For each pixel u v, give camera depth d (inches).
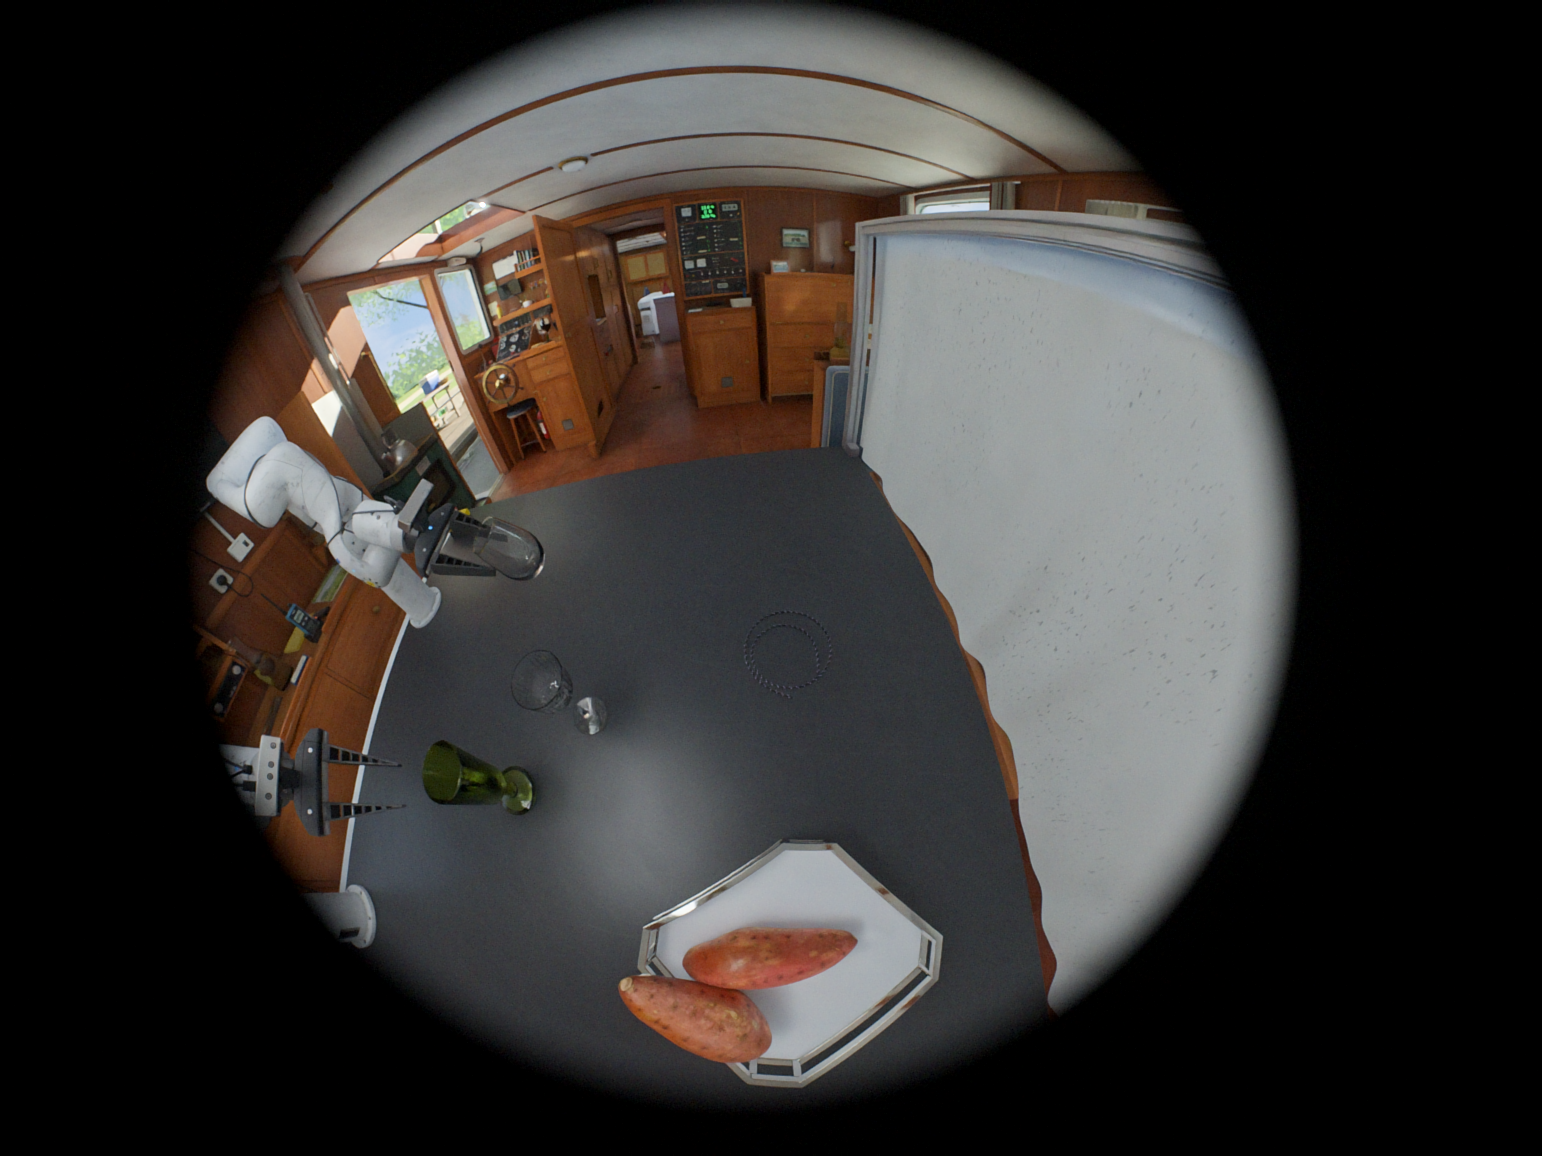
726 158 38.46
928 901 9.07
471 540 29.53
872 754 15.44
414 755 14.07
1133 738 5.71
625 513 29.63
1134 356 4.57
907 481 24.54
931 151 24.44
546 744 16.30
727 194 62.31
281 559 18.09
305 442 17.99
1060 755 9.67
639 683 19.20
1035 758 11.46
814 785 14.71
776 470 32.25
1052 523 10.71
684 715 17.82
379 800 10.76
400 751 13.97
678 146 30.23
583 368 83.34
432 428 45.28
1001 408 13.01
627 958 7.87
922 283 15.30
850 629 20.76
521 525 30.12
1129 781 5.10
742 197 63.55
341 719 18.45
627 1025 4.83
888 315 20.65
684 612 22.46
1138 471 5.95
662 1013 4.07
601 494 31.96
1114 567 7.67
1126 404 5.56
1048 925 5.37
